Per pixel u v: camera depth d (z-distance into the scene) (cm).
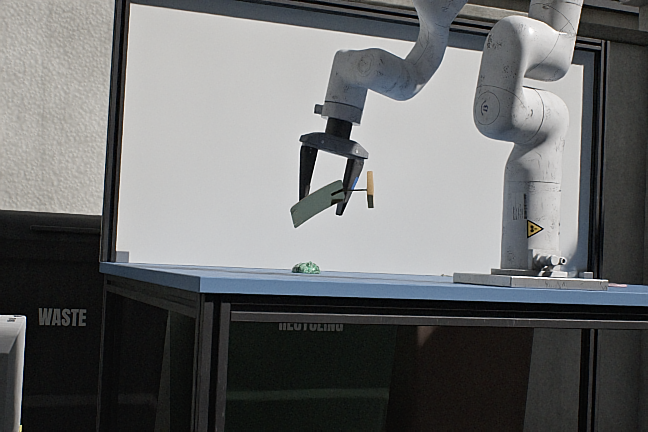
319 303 139.8
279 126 233.2
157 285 162.6
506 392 298.3
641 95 392.6
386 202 242.9
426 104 247.6
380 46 243.4
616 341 385.3
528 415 370.3
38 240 231.0
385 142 243.2
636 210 390.3
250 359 252.9
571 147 263.2
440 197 248.4
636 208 390.3
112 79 216.2
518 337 299.1
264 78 232.1
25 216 231.1
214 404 134.3
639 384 387.9
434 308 146.5
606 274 384.4
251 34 231.2
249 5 231.2
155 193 222.0
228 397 251.4
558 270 159.8
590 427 257.4
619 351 385.7
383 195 242.6
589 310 156.6
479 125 159.0
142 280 169.8
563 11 158.7
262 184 231.3
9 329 104.7
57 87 312.5
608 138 386.4
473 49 253.0
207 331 133.7
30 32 310.0
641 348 388.2
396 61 174.9
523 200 160.0
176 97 224.3
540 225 159.3
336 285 139.7
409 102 245.9
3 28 307.1
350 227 239.2
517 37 154.3
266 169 231.7
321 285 138.9
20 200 307.6
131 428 243.2
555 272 158.3
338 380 261.8
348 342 262.1
